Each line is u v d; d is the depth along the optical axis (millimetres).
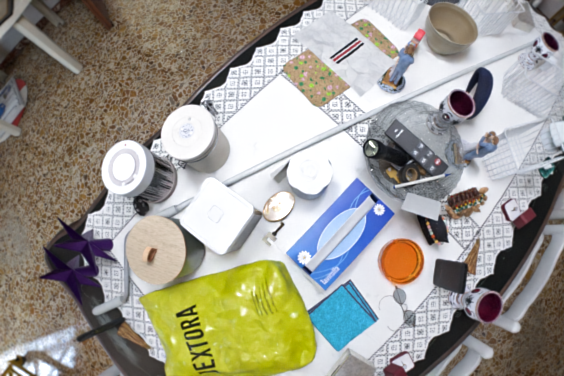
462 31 732
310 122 728
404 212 686
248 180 701
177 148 560
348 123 709
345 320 631
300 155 598
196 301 614
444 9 712
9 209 1478
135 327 630
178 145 561
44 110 1612
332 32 775
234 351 564
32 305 1360
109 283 650
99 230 676
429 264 662
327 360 621
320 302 642
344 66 748
